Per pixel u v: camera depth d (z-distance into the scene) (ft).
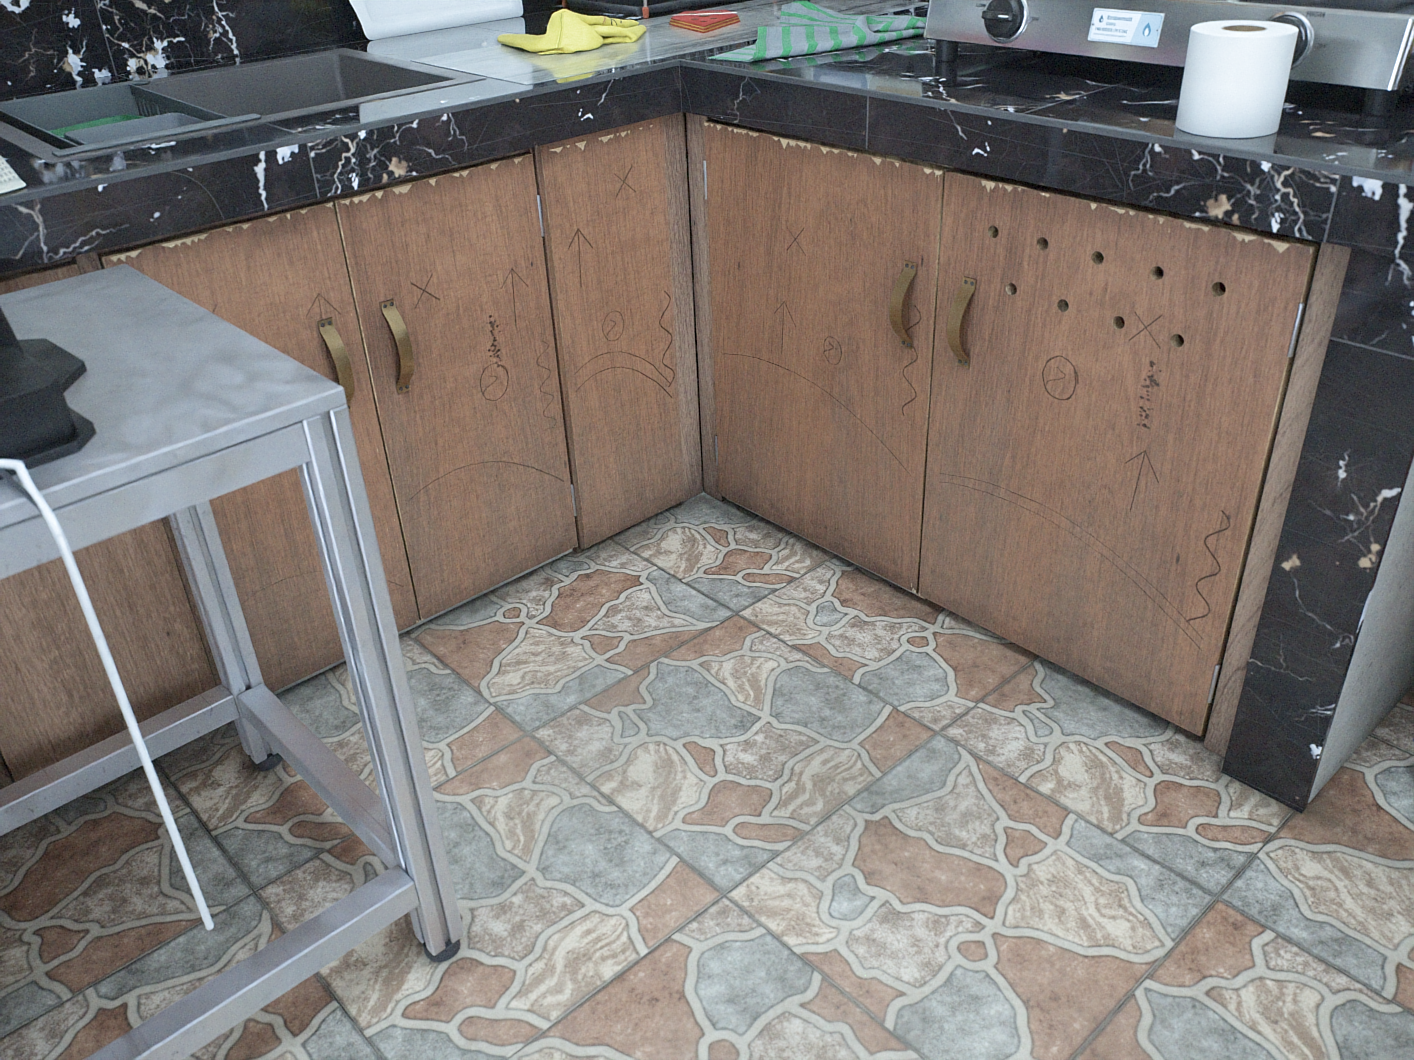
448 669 5.818
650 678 5.692
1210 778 4.971
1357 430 4.021
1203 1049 3.906
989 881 4.546
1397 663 5.009
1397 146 3.906
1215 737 5.066
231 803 5.071
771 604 6.178
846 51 5.792
